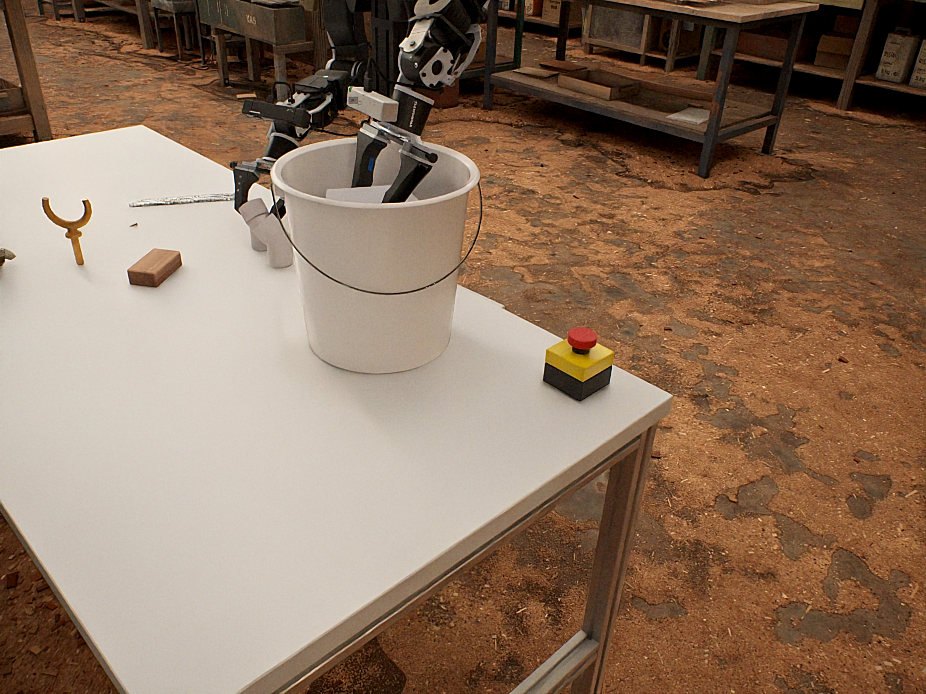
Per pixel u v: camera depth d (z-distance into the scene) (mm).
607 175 4048
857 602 1698
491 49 4796
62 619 1558
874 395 2395
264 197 1657
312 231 994
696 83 5963
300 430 984
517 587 1695
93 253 1392
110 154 1851
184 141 4240
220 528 835
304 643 716
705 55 5959
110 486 883
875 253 3327
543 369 1128
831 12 5952
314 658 731
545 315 2741
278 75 4733
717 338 2653
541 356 1158
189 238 1464
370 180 1129
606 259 3162
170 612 740
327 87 1506
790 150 4559
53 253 1386
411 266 1010
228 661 697
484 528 859
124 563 788
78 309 1220
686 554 1798
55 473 898
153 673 684
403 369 1105
